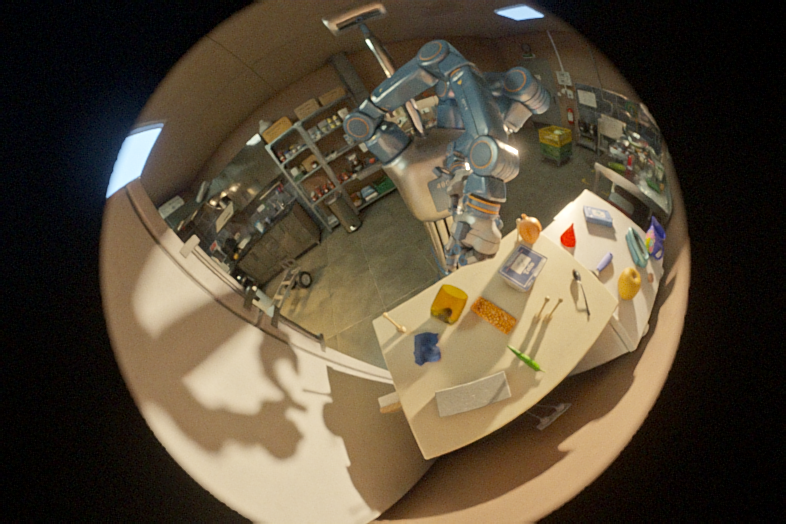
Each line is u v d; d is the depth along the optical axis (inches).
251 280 127.73
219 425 4.44
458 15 27.71
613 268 11.92
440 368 14.63
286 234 111.23
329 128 94.21
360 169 113.74
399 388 14.77
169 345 4.38
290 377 14.51
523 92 7.38
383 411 16.32
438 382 13.82
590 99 36.44
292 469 6.10
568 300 12.20
